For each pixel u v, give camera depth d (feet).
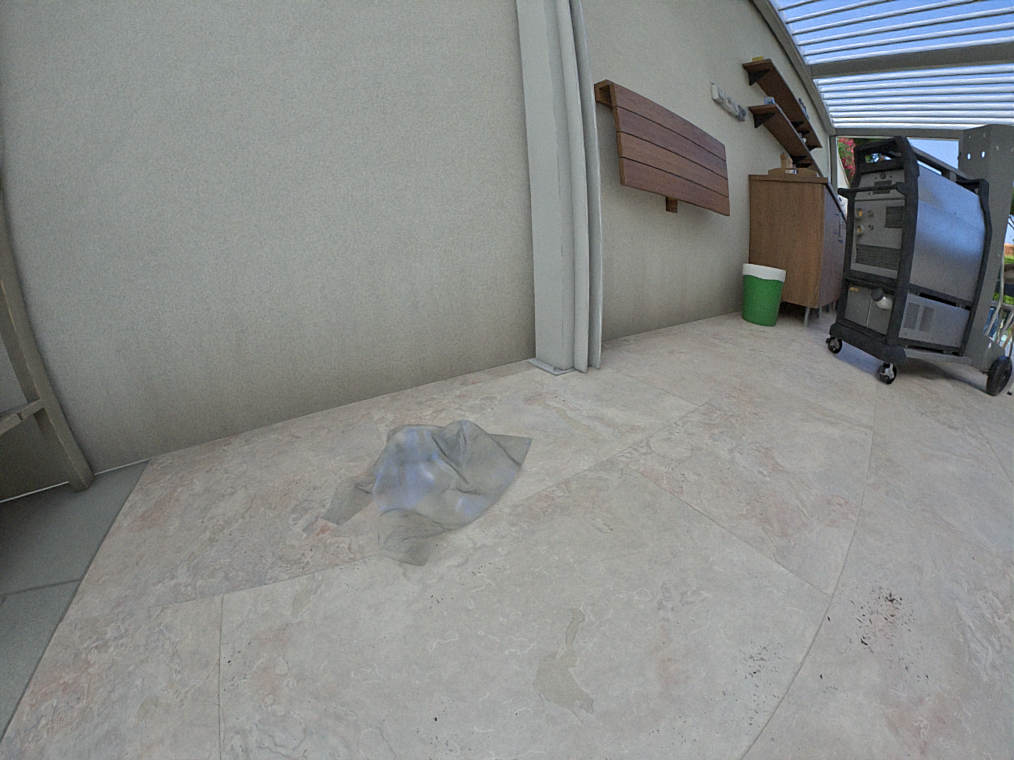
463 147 2.266
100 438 1.408
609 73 2.558
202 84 1.102
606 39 2.364
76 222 0.934
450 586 1.075
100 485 1.302
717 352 3.264
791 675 0.517
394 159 2.061
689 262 4.161
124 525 1.056
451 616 0.955
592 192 2.340
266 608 0.883
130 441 1.579
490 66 2.050
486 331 2.947
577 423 2.110
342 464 1.788
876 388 2.125
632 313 3.826
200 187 1.420
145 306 1.452
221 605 0.838
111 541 0.926
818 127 7.102
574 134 2.082
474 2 1.695
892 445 1.320
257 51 1.191
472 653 0.823
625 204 3.253
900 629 0.439
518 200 2.664
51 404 1.011
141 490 1.355
